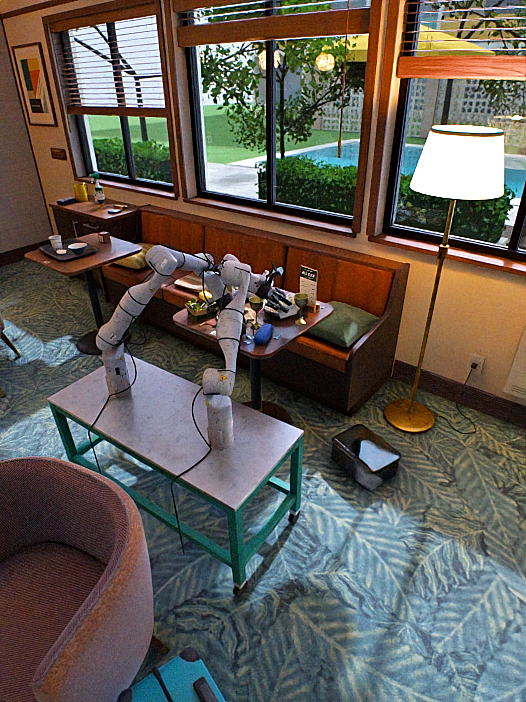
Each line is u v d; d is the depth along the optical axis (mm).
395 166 2514
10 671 1137
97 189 3874
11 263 5004
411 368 2892
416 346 2817
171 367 3163
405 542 1956
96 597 1021
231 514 1485
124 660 1161
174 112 3240
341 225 2870
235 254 3251
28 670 1140
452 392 2773
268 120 2911
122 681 1193
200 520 2071
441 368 2769
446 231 2063
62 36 3832
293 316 2209
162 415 1862
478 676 1494
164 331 3595
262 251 3088
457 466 2333
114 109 3698
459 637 1608
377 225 2660
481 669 1512
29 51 4042
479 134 1714
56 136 4377
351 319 2543
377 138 2398
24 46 4037
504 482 2233
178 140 3336
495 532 1987
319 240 2941
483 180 1775
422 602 1725
